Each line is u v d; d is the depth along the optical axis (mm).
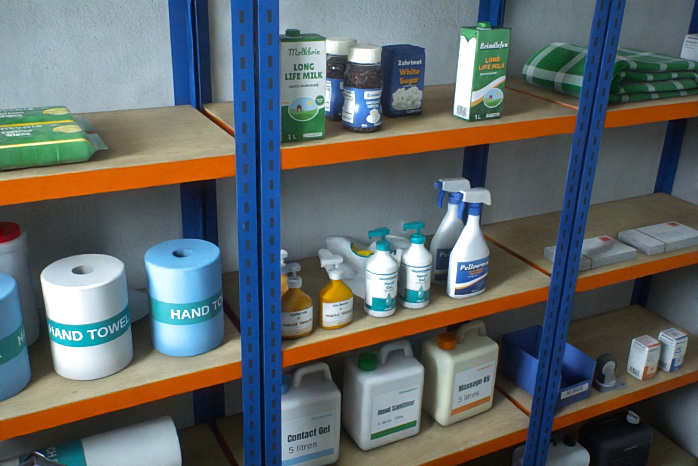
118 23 1510
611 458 2297
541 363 1920
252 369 1492
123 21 1513
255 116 1318
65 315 1339
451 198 1744
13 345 1320
